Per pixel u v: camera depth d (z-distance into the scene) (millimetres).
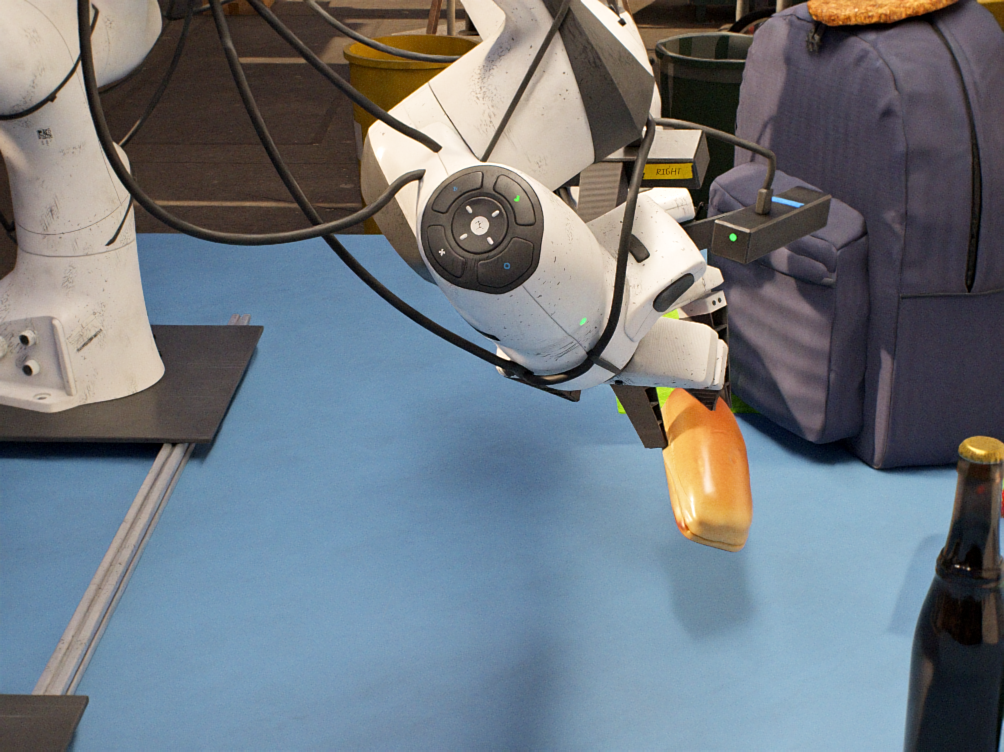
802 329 1517
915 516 1458
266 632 1287
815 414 1531
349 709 1190
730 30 5952
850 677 1224
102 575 1329
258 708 1192
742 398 1627
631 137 1010
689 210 1252
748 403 1620
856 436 1556
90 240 1593
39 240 1592
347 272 2072
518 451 1587
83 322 1611
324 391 1724
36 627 1296
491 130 982
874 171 1459
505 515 1465
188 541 1424
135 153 5666
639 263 1047
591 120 984
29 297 1616
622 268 993
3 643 1275
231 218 4971
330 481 1530
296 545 1417
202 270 2082
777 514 1464
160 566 1384
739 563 1383
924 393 1502
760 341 1578
